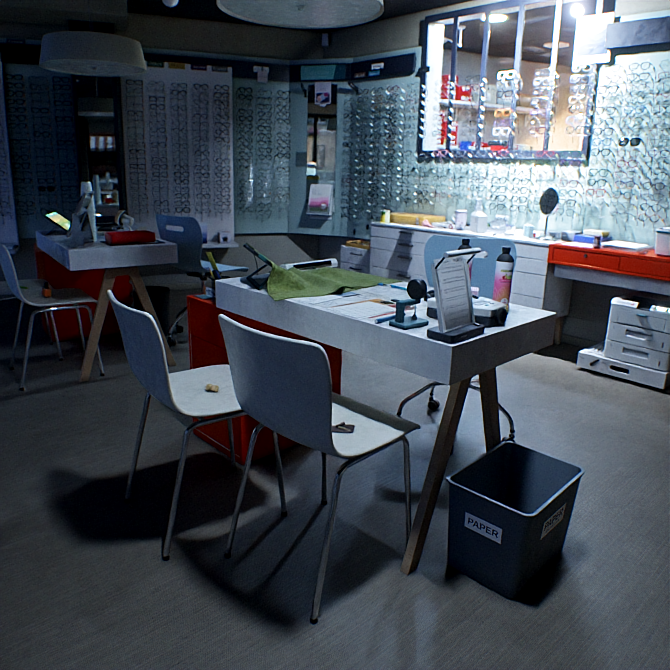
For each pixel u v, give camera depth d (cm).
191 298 236.8
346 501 208.0
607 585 166.1
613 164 367.8
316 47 548.6
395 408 292.4
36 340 386.6
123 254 302.9
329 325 174.7
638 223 362.6
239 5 201.3
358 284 215.6
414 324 157.4
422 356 150.0
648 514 202.8
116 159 486.1
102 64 316.7
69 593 156.7
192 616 150.8
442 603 158.4
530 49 581.6
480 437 262.2
